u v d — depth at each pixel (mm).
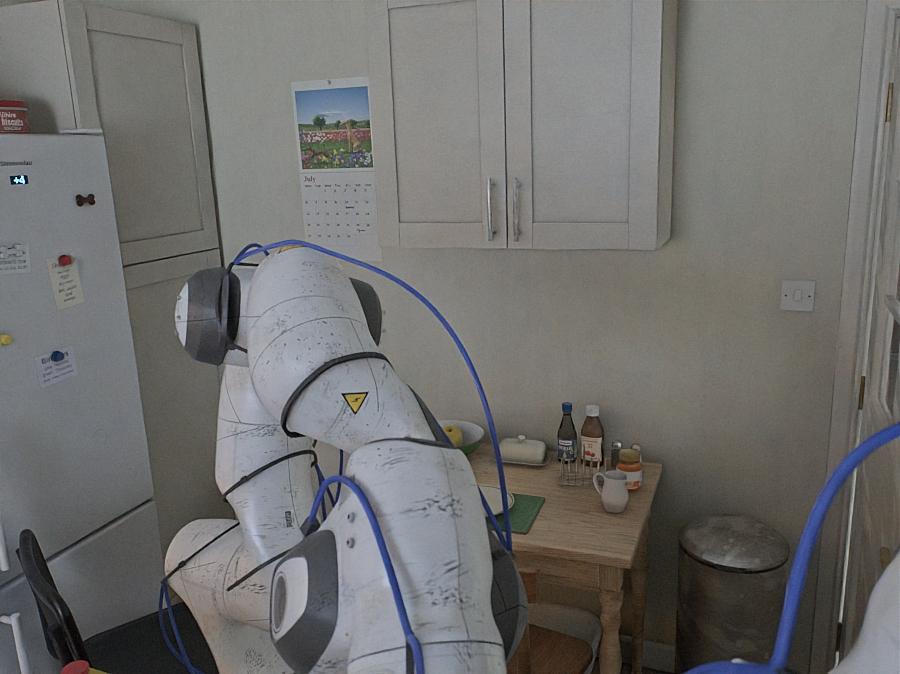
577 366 2430
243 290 755
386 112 2135
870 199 2010
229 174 2749
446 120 2084
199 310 753
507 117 2012
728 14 2042
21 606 1986
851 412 2150
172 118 2557
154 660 1914
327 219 2639
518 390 2526
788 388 2208
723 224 2170
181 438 2684
